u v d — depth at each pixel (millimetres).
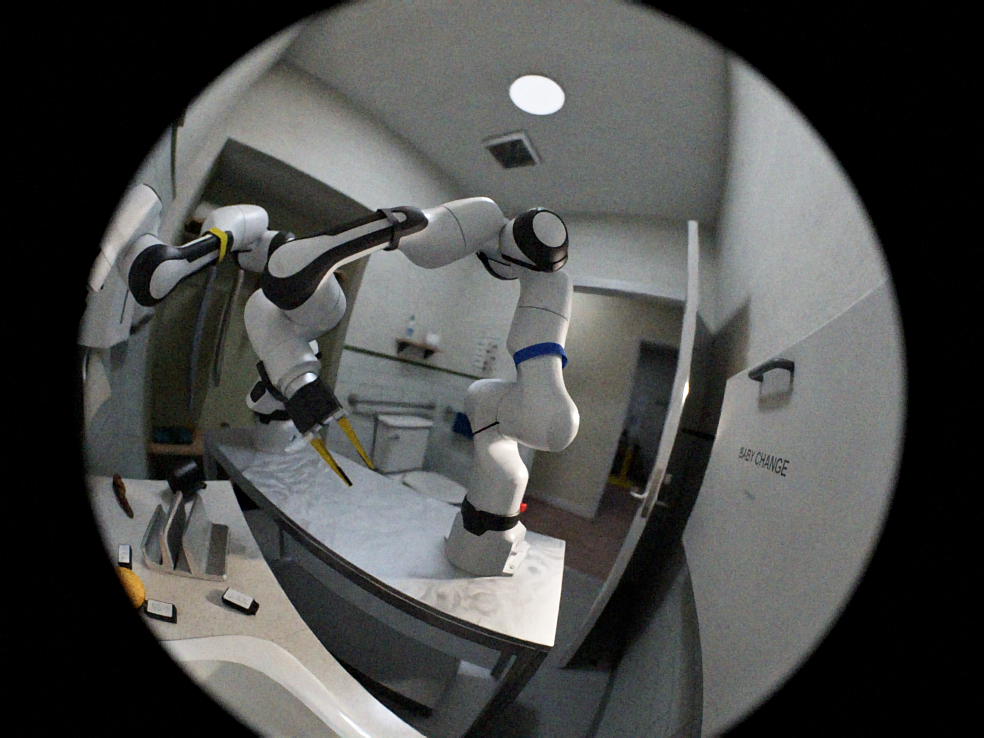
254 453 660
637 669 592
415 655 667
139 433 571
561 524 2632
